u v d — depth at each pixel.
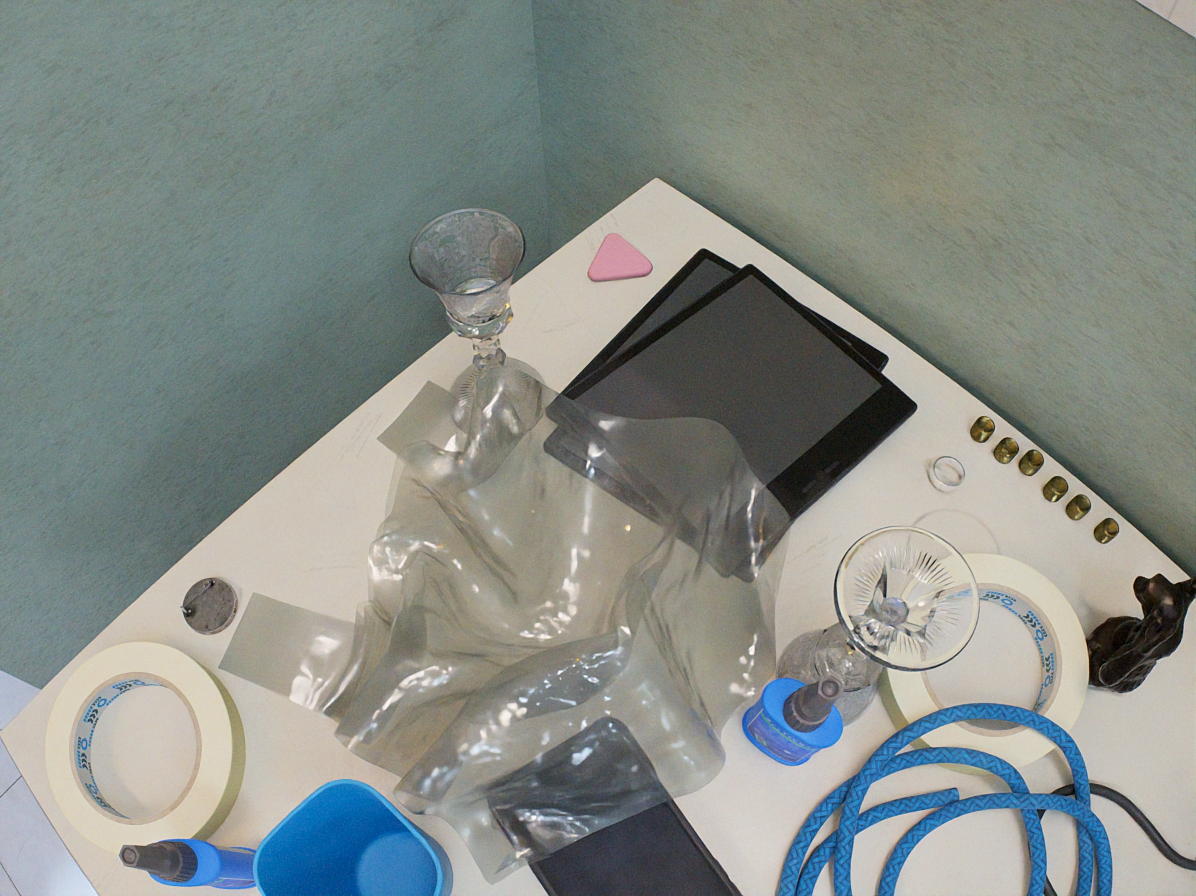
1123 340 0.401
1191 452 0.406
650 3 0.487
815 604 0.440
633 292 0.535
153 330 0.513
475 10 0.534
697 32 0.479
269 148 0.490
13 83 0.327
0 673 1.225
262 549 0.461
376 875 0.379
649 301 0.515
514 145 0.668
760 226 0.571
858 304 0.552
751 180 0.544
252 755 0.409
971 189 0.416
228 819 0.393
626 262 0.539
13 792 1.132
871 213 0.485
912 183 0.445
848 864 0.367
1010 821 0.383
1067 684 0.395
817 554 0.453
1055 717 0.388
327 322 0.643
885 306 0.533
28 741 0.408
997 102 0.364
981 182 0.407
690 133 0.553
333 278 0.616
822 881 0.376
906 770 0.399
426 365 0.513
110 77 0.371
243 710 0.420
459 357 0.515
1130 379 0.413
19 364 0.440
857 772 0.400
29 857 1.084
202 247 0.501
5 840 1.094
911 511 0.463
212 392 0.594
